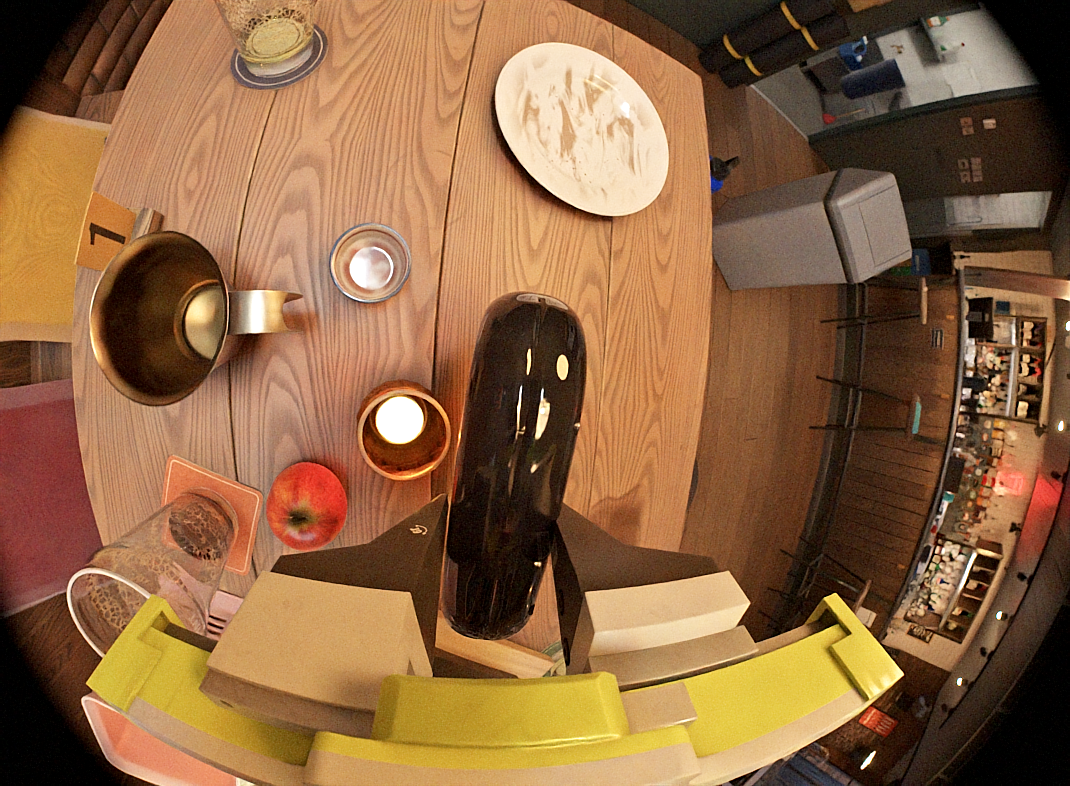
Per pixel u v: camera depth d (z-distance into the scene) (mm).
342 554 77
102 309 113
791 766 2686
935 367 1673
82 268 146
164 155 168
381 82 242
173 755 92
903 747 1715
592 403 371
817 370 2143
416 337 289
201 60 160
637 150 354
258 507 240
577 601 74
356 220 255
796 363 1965
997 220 1866
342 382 267
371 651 50
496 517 100
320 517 215
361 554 78
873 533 2000
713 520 1728
